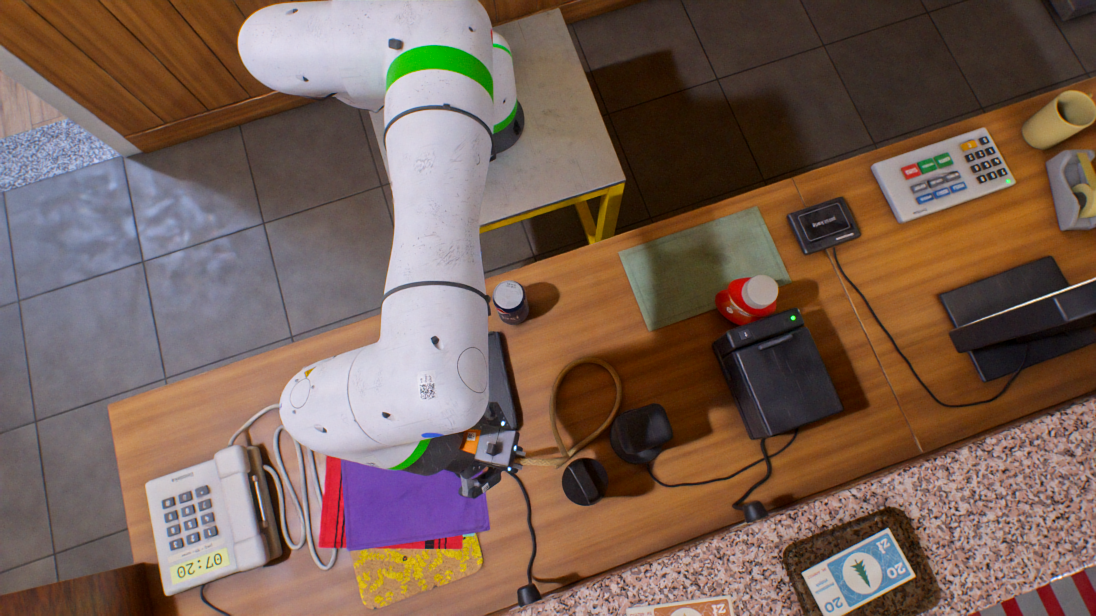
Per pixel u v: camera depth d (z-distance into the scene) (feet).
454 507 3.781
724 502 3.793
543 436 3.899
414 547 3.735
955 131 4.364
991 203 4.233
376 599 3.674
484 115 2.326
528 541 3.753
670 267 4.142
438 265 2.007
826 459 3.847
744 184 6.974
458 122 2.223
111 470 6.311
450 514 3.772
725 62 7.344
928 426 3.887
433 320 1.924
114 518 6.200
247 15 5.864
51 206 7.004
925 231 4.191
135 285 6.773
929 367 3.974
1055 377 3.950
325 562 3.737
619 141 7.116
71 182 7.071
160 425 3.941
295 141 7.162
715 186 6.972
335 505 3.794
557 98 4.507
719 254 4.160
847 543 2.684
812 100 7.213
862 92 7.230
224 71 6.408
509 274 4.152
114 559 6.108
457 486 3.810
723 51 7.379
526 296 4.115
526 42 4.620
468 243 2.115
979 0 7.506
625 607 2.633
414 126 2.199
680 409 3.929
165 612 3.681
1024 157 4.311
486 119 2.337
